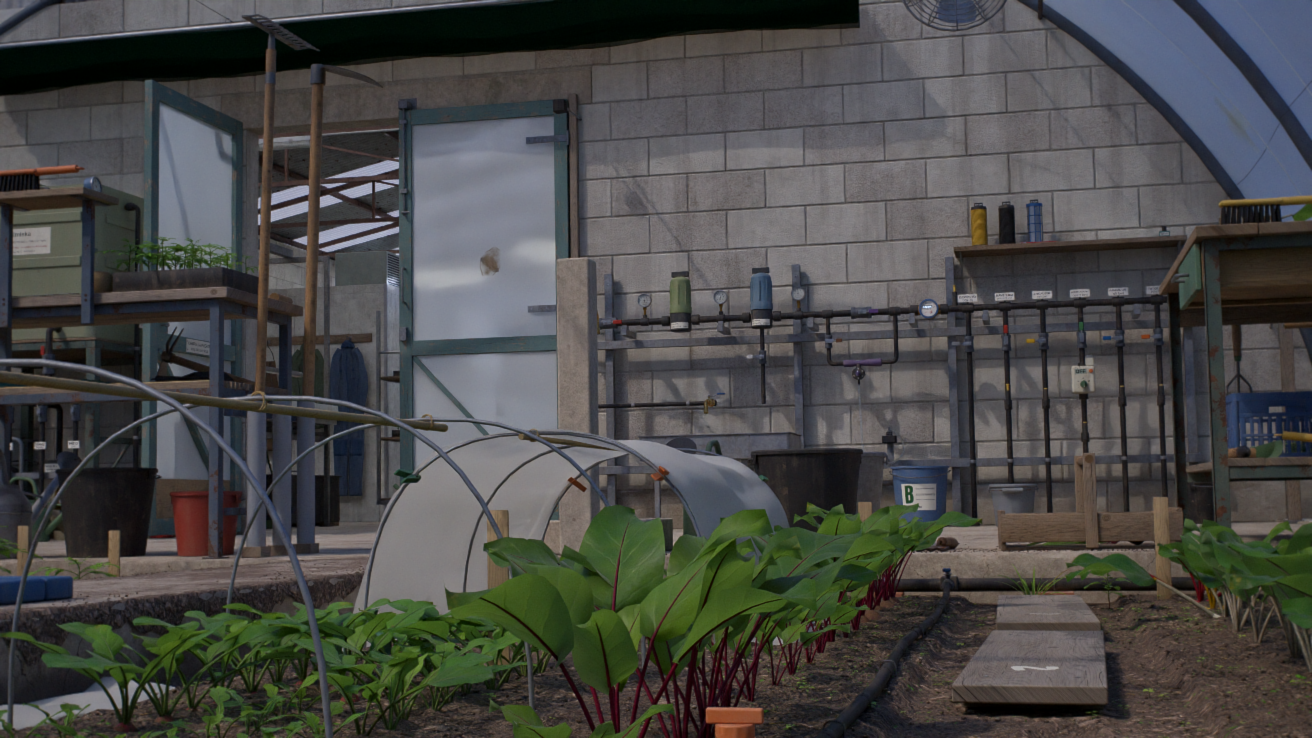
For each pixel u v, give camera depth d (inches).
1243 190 296.06
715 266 320.97
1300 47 215.09
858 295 314.13
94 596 102.77
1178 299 202.72
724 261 320.64
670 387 321.18
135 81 353.47
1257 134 260.05
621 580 56.28
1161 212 302.41
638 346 319.19
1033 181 308.21
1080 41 307.71
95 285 183.79
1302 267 159.39
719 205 321.68
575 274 166.84
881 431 311.11
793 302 314.45
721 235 321.16
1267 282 160.03
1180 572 151.22
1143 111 304.54
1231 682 79.88
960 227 310.68
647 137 326.35
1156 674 91.63
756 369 317.54
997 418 306.39
